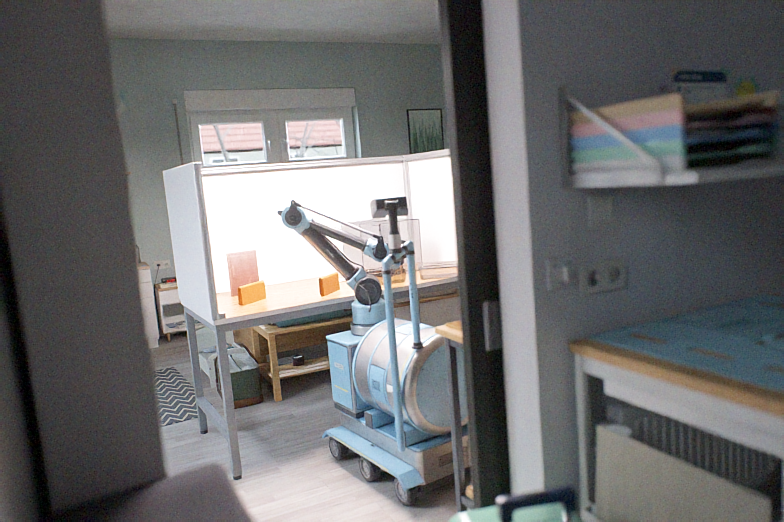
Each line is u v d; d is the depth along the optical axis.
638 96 1.635
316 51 6.579
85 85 1.079
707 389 1.235
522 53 1.466
